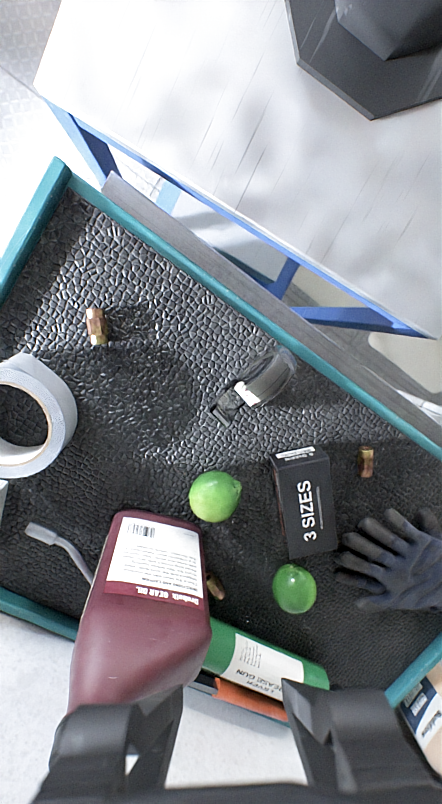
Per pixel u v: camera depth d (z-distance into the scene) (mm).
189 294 372
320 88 332
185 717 463
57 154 1150
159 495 430
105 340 363
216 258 401
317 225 364
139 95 318
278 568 478
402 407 476
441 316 404
